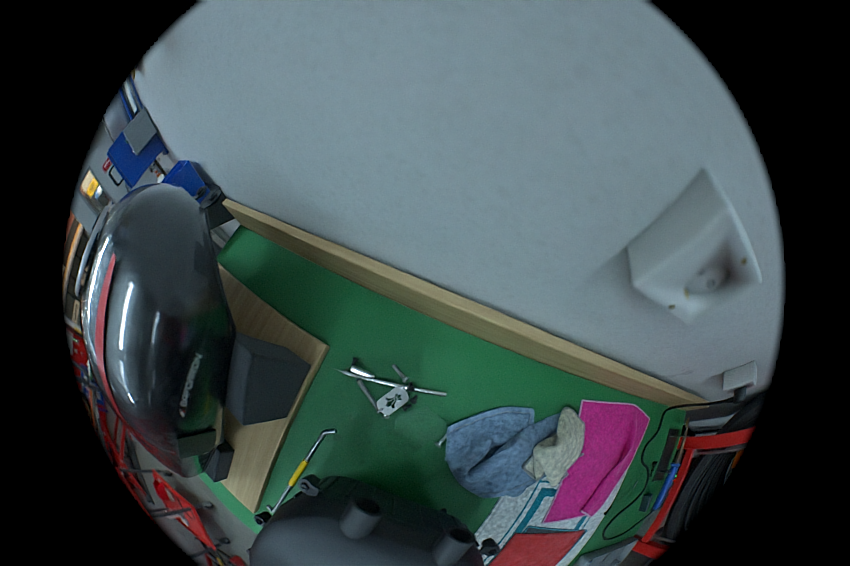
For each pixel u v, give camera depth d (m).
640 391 0.242
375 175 0.166
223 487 0.175
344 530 0.087
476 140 0.105
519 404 0.291
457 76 0.075
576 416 0.260
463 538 0.097
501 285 0.232
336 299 0.362
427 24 0.052
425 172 0.143
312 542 0.070
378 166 0.155
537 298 0.220
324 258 0.335
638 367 0.234
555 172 0.099
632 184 0.074
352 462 0.250
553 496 0.206
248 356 0.169
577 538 0.136
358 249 0.319
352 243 0.309
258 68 0.081
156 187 0.092
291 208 0.293
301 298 0.361
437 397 0.299
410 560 0.073
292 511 0.094
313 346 0.309
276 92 0.105
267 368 0.195
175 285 0.096
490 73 0.067
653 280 0.077
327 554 0.065
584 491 0.197
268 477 0.211
